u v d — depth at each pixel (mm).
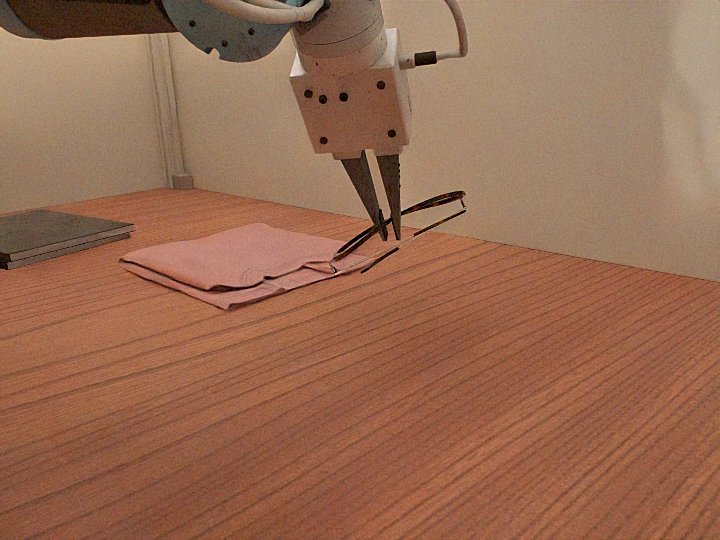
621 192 679
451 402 431
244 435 403
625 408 415
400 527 318
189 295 662
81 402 454
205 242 820
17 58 1084
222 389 463
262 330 564
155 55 1211
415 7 809
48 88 1124
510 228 784
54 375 497
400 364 489
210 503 342
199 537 317
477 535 310
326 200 1010
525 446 379
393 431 400
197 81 1186
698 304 580
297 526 321
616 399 427
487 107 769
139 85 1231
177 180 1262
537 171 742
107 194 1225
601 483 344
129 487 358
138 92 1232
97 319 608
